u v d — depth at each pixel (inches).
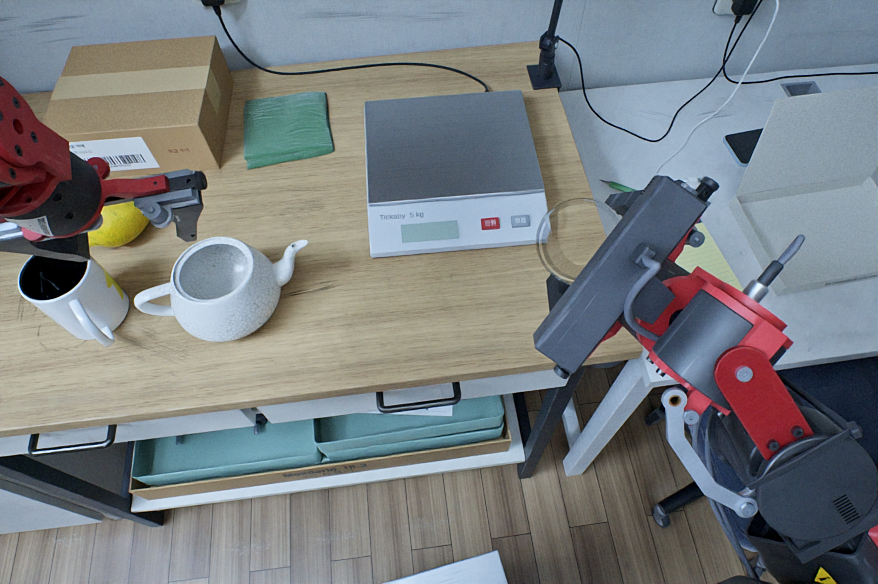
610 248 13.21
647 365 32.48
